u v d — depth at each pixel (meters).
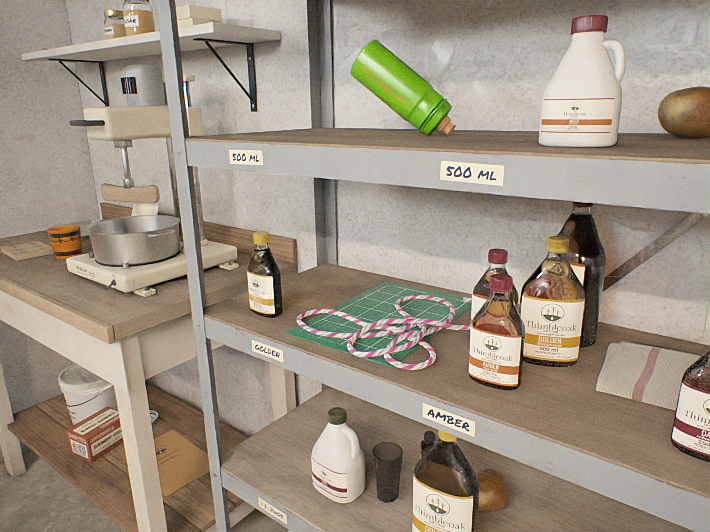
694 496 0.585
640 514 1.054
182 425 1.893
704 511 0.583
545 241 1.070
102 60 1.865
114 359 1.171
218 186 1.672
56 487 1.913
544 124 0.667
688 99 0.725
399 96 0.895
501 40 1.027
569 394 0.778
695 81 0.855
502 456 1.233
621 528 1.020
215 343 1.375
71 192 2.095
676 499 0.598
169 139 1.492
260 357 1.015
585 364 0.865
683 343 0.933
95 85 1.974
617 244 0.987
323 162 0.799
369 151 0.742
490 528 1.026
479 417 0.737
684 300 0.941
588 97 0.628
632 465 0.625
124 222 1.495
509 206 1.098
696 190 0.515
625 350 0.894
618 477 0.634
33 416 1.964
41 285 1.363
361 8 1.200
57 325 1.327
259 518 1.753
